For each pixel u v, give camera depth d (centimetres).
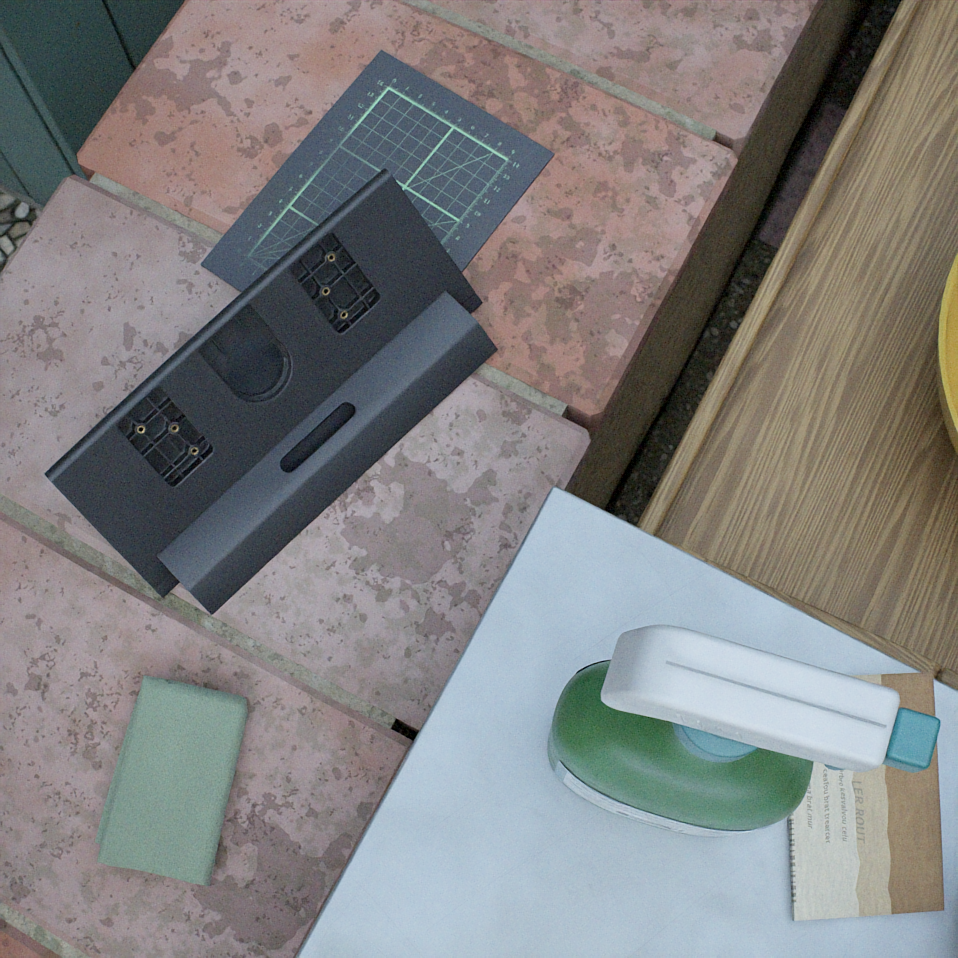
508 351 86.7
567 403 86.3
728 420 84.5
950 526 82.8
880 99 90.0
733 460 83.9
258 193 89.2
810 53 126.1
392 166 89.6
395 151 89.9
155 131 90.7
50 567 83.6
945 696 68.7
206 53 92.2
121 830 77.4
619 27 92.5
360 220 81.7
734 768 51.2
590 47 92.2
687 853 67.0
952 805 67.4
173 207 89.8
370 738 81.0
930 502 83.2
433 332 85.0
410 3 93.7
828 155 84.9
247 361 85.8
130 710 81.5
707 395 81.1
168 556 82.0
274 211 88.9
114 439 78.7
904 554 82.4
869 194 88.3
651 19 92.7
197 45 92.4
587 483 119.6
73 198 89.6
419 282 84.7
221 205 89.3
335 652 82.2
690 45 92.2
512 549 83.6
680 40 92.3
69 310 87.7
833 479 83.6
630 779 55.6
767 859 66.9
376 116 90.5
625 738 53.3
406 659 82.1
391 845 67.2
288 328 81.7
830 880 66.0
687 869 66.8
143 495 80.5
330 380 83.9
